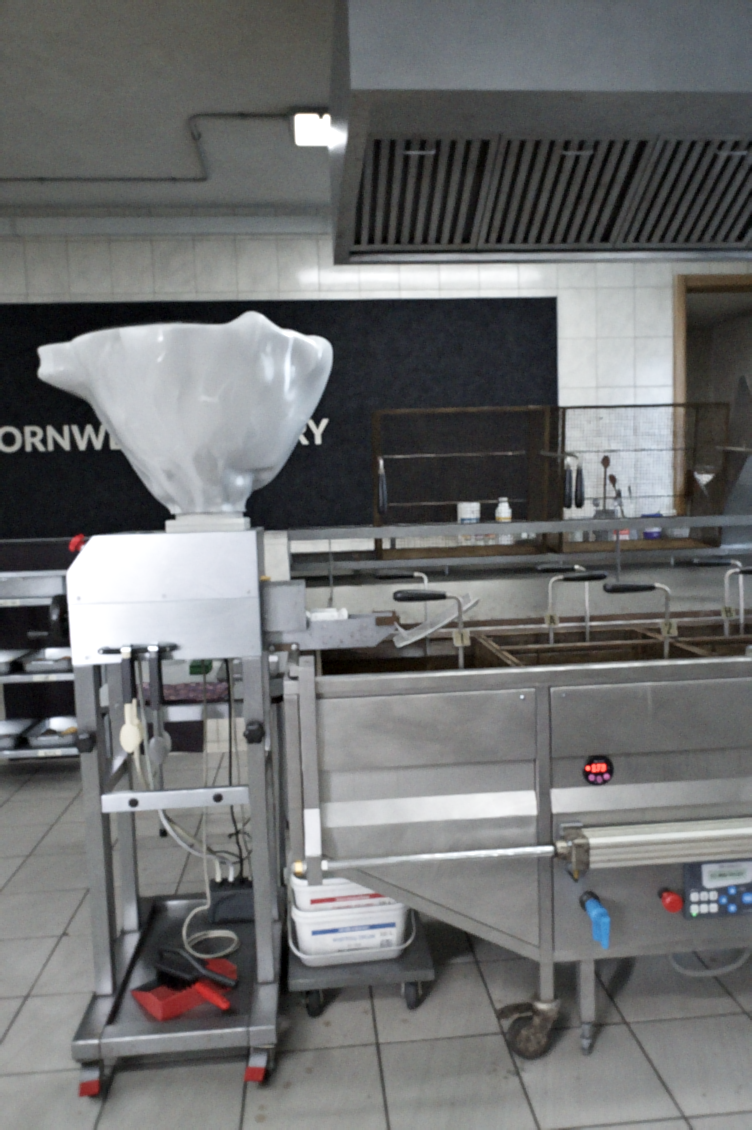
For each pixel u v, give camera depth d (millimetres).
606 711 1735
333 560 2674
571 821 1748
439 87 1557
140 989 1932
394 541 2648
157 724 1766
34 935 2407
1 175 3508
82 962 2253
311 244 4012
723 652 2224
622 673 1735
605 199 2531
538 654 2031
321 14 2434
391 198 2454
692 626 2337
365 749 1699
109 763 3984
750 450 2340
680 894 1784
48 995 2104
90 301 3926
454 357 4092
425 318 4065
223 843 3031
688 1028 1893
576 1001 2007
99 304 3933
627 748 1746
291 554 2627
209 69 2718
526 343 4116
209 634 1827
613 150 2353
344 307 4028
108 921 1866
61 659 3603
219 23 2462
